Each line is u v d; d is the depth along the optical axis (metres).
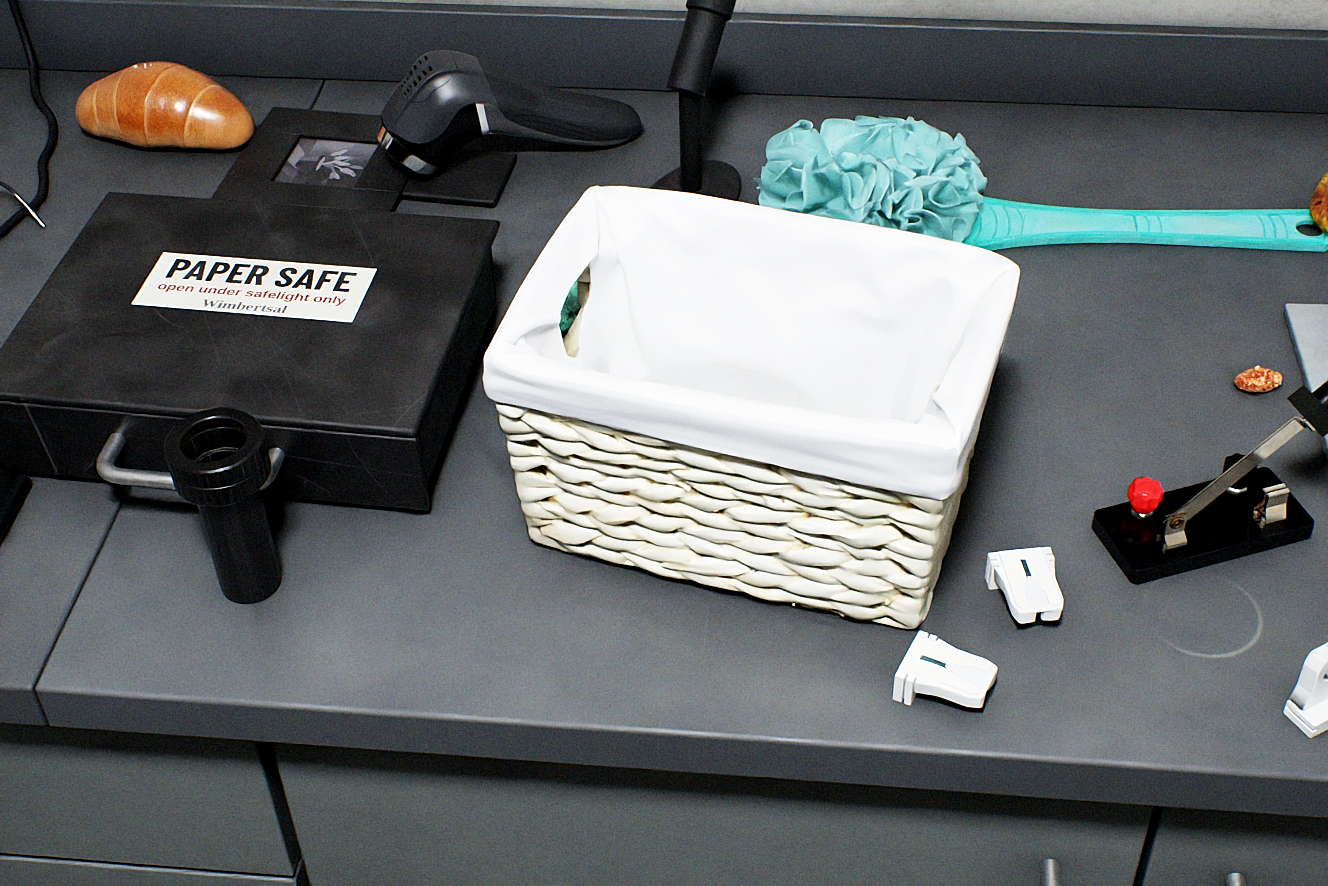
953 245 0.909
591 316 0.959
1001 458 1.000
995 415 1.027
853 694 0.877
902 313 0.929
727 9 1.119
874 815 0.925
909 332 0.937
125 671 0.901
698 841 0.957
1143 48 1.234
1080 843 0.922
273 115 1.278
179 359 0.981
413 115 1.173
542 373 0.848
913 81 1.271
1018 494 0.979
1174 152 1.223
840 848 0.948
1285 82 1.240
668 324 0.967
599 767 0.923
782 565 0.897
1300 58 1.227
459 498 0.988
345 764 0.945
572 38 1.278
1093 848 0.924
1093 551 0.945
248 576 0.918
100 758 0.966
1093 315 1.093
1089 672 0.884
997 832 0.923
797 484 0.849
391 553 0.958
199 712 0.892
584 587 0.935
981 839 0.929
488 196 1.195
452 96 1.167
